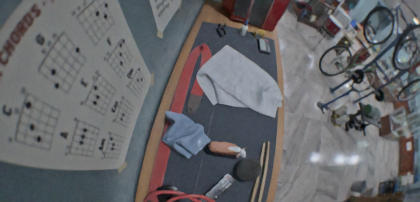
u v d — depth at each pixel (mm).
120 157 304
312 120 1420
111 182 261
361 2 1782
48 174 82
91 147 192
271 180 452
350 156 1249
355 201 835
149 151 466
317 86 1623
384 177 989
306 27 2210
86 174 173
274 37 739
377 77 1600
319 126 1397
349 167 1185
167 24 413
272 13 621
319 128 1387
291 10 2423
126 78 282
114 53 216
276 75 623
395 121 1120
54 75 96
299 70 1688
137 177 426
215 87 553
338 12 1521
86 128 177
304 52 1858
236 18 727
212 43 664
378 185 951
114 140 272
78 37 120
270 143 502
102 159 227
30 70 55
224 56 635
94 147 201
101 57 184
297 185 1133
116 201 276
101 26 157
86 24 125
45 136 87
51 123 100
